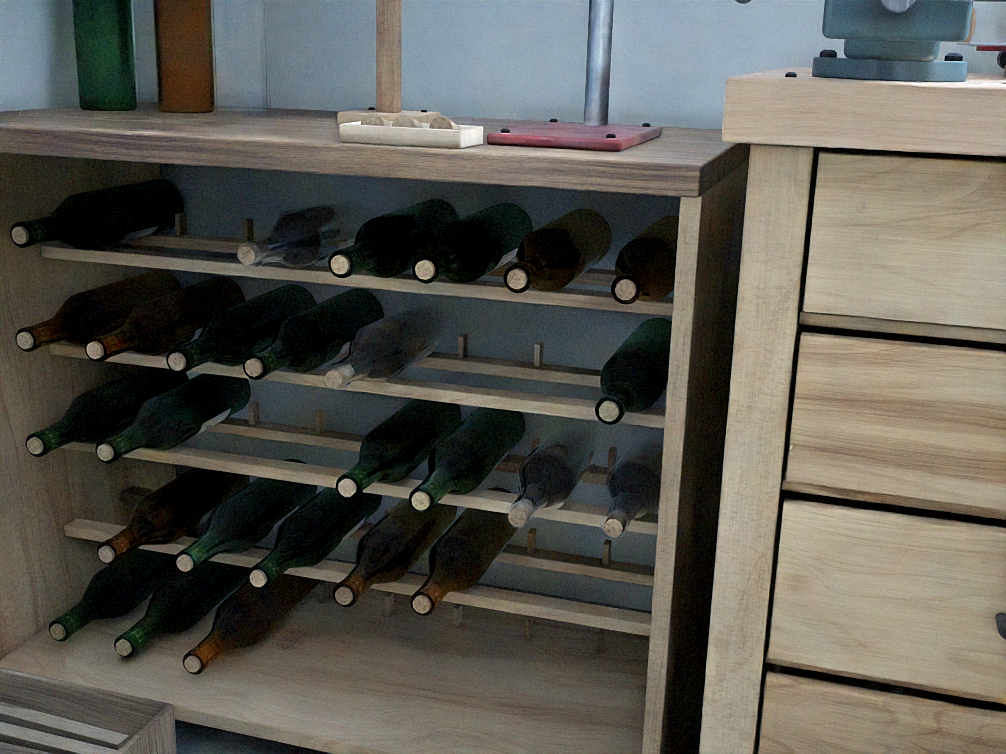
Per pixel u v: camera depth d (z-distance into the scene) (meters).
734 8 1.474
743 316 0.980
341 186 1.699
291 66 1.674
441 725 1.422
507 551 1.597
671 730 1.315
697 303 1.126
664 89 1.526
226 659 1.558
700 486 1.328
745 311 0.978
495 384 1.706
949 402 0.947
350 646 1.600
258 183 1.738
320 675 1.526
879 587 1.004
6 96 1.495
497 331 1.683
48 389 1.578
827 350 0.966
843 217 0.935
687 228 1.085
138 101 1.763
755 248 0.962
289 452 1.842
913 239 0.924
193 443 1.893
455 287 1.370
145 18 1.724
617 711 1.462
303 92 1.679
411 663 1.561
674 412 1.135
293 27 1.658
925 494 0.972
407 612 1.699
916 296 0.934
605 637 1.606
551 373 1.506
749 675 1.062
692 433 1.201
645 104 1.538
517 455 1.581
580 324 1.643
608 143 1.147
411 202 1.672
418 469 1.780
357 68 1.645
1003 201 0.897
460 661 1.570
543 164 1.090
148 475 1.830
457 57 1.598
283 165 1.171
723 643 1.062
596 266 1.614
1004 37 1.391
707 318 1.217
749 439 1.005
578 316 1.641
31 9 1.521
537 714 1.451
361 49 1.636
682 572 1.250
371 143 1.158
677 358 1.120
